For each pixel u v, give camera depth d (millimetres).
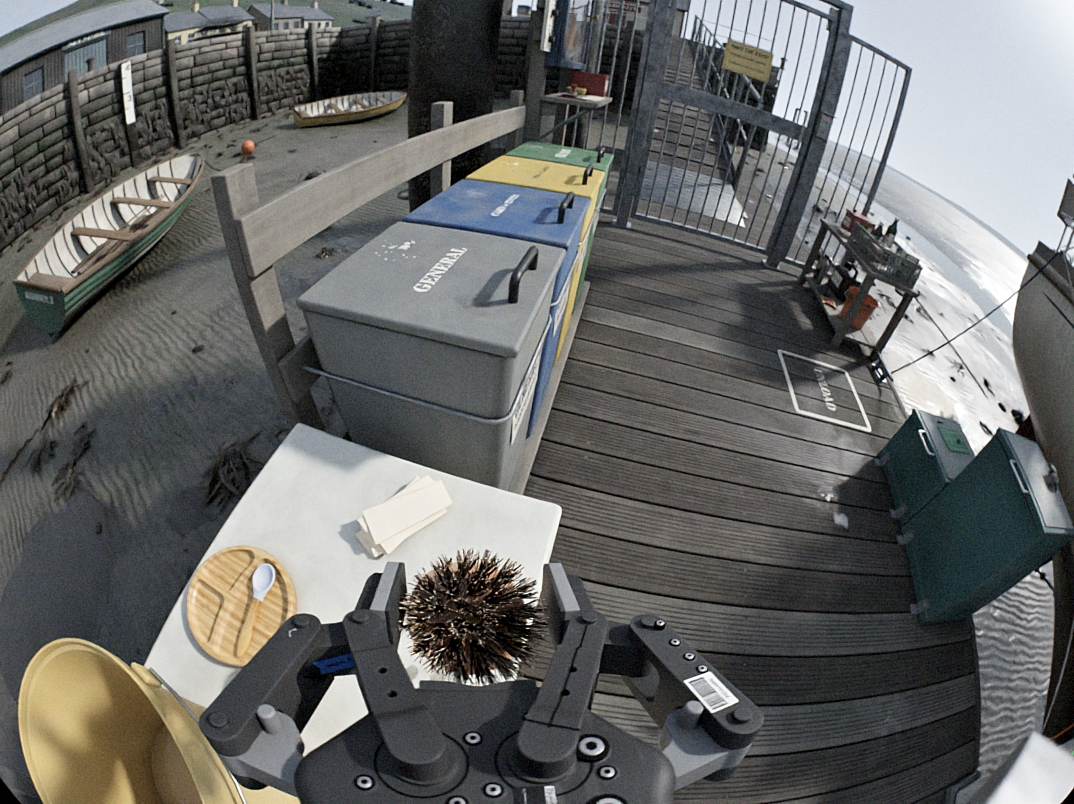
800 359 1906
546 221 916
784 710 721
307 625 97
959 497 881
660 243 2757
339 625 108
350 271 676
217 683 313
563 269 937
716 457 1379
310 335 664
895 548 1088
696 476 1322
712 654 865
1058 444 882
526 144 1600
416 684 385
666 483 1281
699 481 1296
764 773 590
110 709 151
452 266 713
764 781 571
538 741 62
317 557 485
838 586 997
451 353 594
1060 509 488
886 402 1733
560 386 1570
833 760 571
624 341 1829
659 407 1540
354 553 501
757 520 1189
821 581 1015
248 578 429
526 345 685
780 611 950
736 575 1043
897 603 920
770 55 1842
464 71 1471
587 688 82
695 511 1210
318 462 601
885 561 1051
